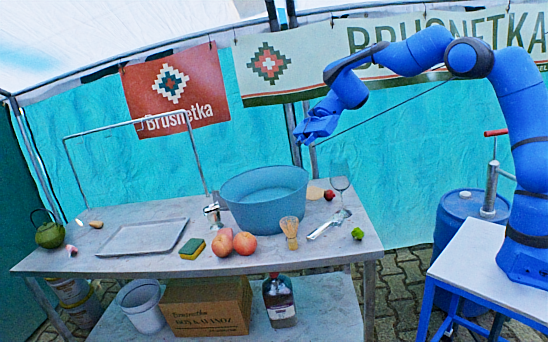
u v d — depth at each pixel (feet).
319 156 5.601
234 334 4.216
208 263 3.028
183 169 5.926
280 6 4.577
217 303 3.980
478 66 1.804
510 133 1.903
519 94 1.735
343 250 2.831
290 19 4.552
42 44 4.101
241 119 5.480
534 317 1.717
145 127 5.357
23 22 3.494
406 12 4.468
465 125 5.210
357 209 3.551
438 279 2.377
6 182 5.247
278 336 4.102
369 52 2.554
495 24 4.208
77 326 5.420
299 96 4.927
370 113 5.292
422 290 4.975
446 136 5.316
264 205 3.111
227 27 4.680
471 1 4.271
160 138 5.779
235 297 4.001
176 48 5.010
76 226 4.533
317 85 4.861
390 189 5.746
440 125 5.246
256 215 3.199
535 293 1.875
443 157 5.411
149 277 3.071
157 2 3.910
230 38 4.721
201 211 4.330
